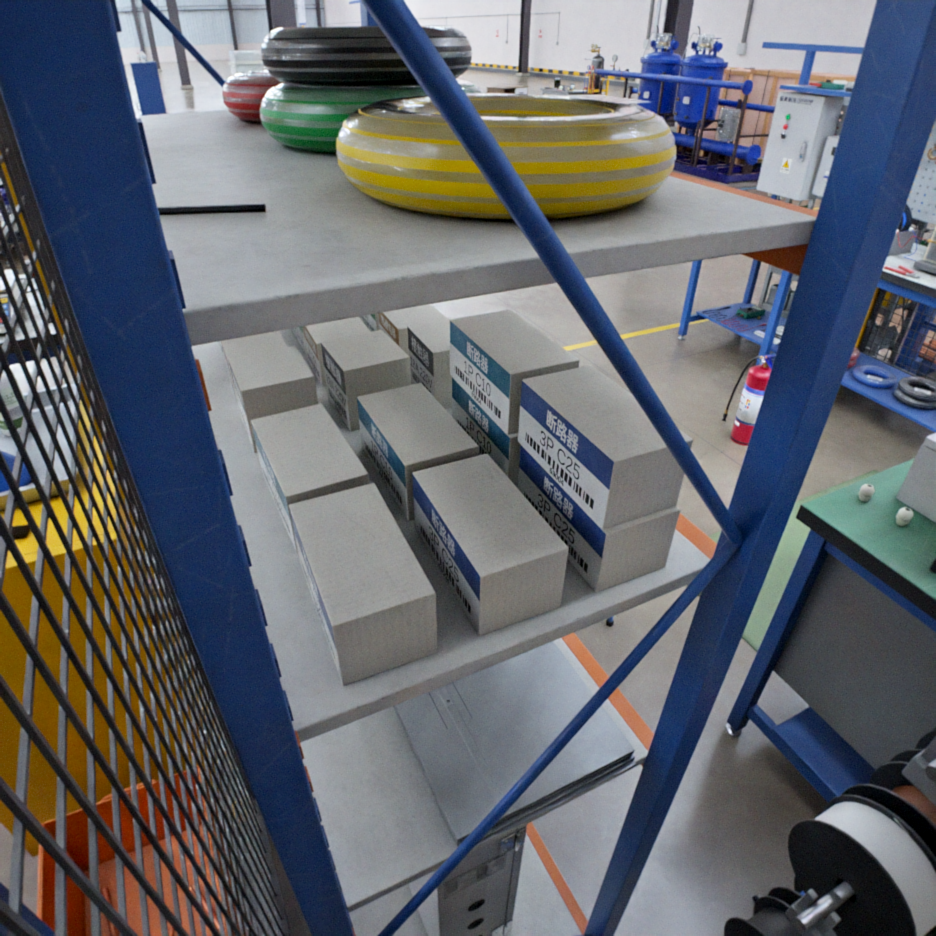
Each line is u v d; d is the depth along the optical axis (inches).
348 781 31.84
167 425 10.54
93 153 8.11
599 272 14.88
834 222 16.61
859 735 55.14
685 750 30.51
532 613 22.56
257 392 29.62
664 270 202.89
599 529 22.33
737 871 57.52
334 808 30.69
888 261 111.22
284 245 14.62
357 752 33.17
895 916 25.57
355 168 16.79
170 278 9.37
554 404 23.51
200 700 41.17
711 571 23.11
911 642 48.46
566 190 15.20
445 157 14.98
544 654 36.60
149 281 9.26
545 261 13.00
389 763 32.67
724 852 58.98
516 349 27.46
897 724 51.26
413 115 16.04
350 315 12.70
